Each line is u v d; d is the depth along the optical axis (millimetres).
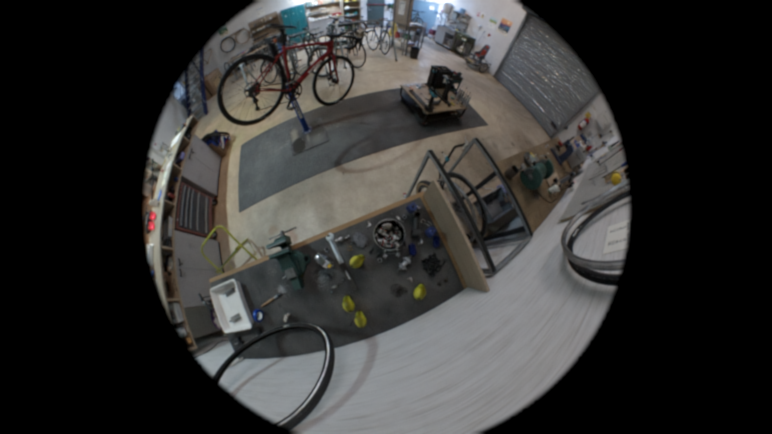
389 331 677
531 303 334
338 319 688
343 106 2275
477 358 268
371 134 2094
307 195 1765
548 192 981
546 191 994
